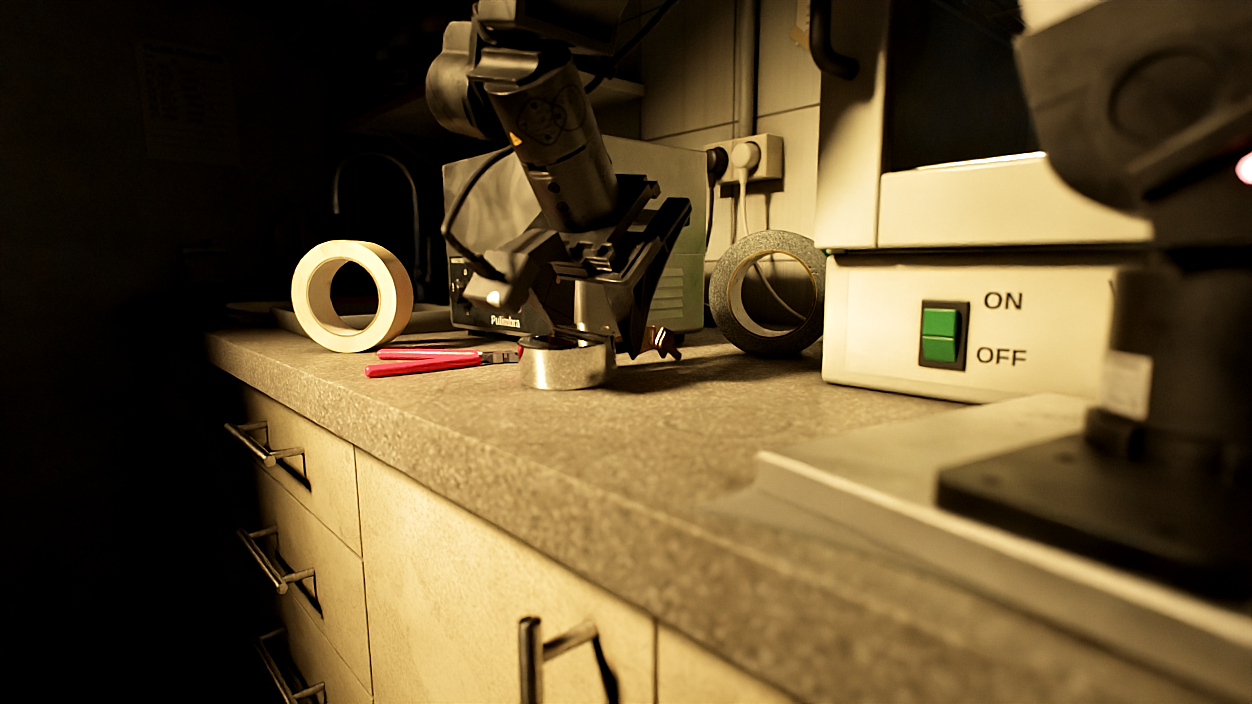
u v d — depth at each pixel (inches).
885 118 15.42
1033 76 7.86
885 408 15.21
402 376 20.07
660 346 21.09
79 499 64.13
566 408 15.45
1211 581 5.17
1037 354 14.12
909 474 8.43
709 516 8.80
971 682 5.91
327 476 25.72
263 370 25.14
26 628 62.54
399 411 15.38
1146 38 6.88
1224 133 6.43
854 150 15.92
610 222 17.28
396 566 21.06
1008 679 5.67
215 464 45.70
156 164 65.26
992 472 7.28
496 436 12.98
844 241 16.39
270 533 33.14
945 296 15.43
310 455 27.22
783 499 9.15
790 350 23.16
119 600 67.23
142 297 65.69
